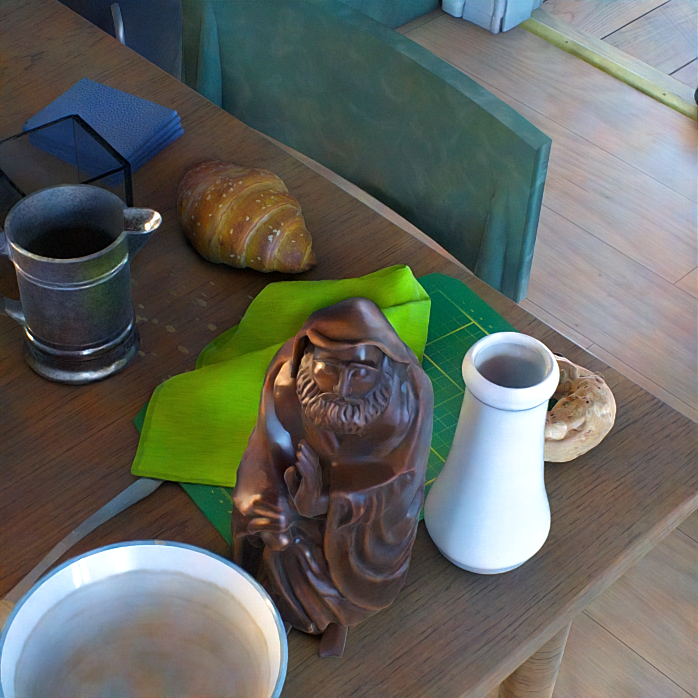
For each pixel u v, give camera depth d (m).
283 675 0.750
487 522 0.854
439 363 1.016
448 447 0.960
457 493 0.855
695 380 2.093
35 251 0.987
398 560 0.819
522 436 0.816
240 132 1.205
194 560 0.808
